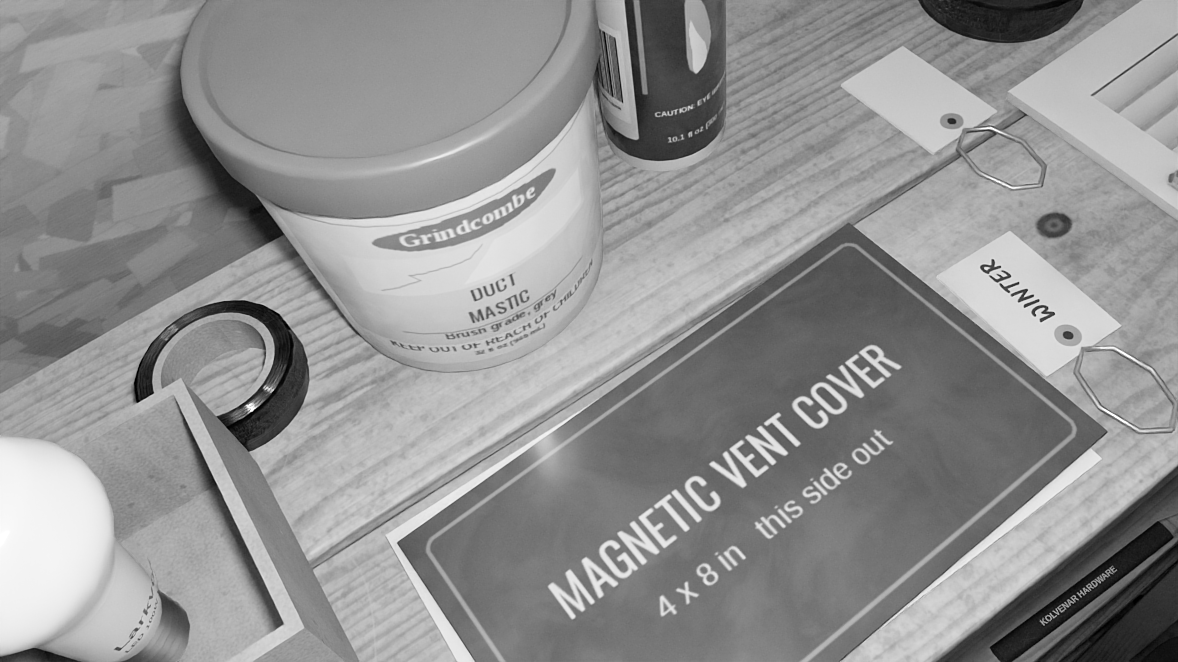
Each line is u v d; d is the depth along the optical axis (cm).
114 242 42.4
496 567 31.0
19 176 37.8
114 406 36.6
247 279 39.1
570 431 33.3
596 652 29.2
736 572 30.0
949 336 33.5
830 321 34.4
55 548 22.3
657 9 33.0
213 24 29.6
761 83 41.5
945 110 39.1
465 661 29.7
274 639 25.2
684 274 36.7
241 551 32.3
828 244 36.2
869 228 36.7
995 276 34.8
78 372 37.7
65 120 37.4
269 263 39.5
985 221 36.3
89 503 23.4
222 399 36.2
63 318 43.5
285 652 25.6
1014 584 29.1
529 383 35.0
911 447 31.5
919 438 31.7
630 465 32.4
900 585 29.2
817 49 42.2
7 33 33.9
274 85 27.9
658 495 31.7
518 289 31.9
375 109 26.8
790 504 31.0
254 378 36.5
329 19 29.2
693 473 31.9
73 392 37.2
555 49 27.0
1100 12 41.5
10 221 38.9
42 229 40.0
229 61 28.7
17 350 43.3
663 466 32.2
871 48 41.8
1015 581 29.2
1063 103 38.0
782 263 36.8
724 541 30.6
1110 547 67.2
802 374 33.4
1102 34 39.8
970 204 36.8
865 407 32.5
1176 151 36.3
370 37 28.5
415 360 34.8
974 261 35.2
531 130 26.5
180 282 45.9
